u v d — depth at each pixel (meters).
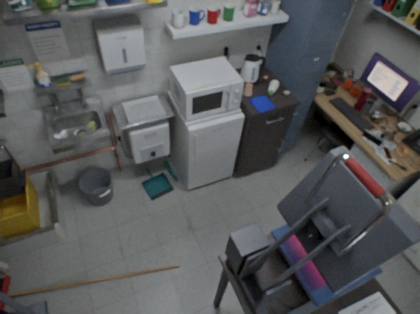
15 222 2.186
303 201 1.070
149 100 2.426
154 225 2.594
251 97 2.388
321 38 2.163
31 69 1.912
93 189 2.768
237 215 2.713
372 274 1.340
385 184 2.282
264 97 2.344
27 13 1.505
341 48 3.000
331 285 1.021
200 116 2.251
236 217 2.699
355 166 0.831
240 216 2.708
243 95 2.398
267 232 2.623
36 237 2.257
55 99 2.060
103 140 2.136
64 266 2.317
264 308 1.333
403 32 2.395
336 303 1.417
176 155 2.830
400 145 2.378
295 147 3.313
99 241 2.467
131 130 2.342
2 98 1.923
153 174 2.946
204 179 2.781
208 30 2.016
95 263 2.348
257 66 2.382
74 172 2.751
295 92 2.511
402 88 2.345
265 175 3.031
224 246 2.513
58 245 2.421
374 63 2.510
